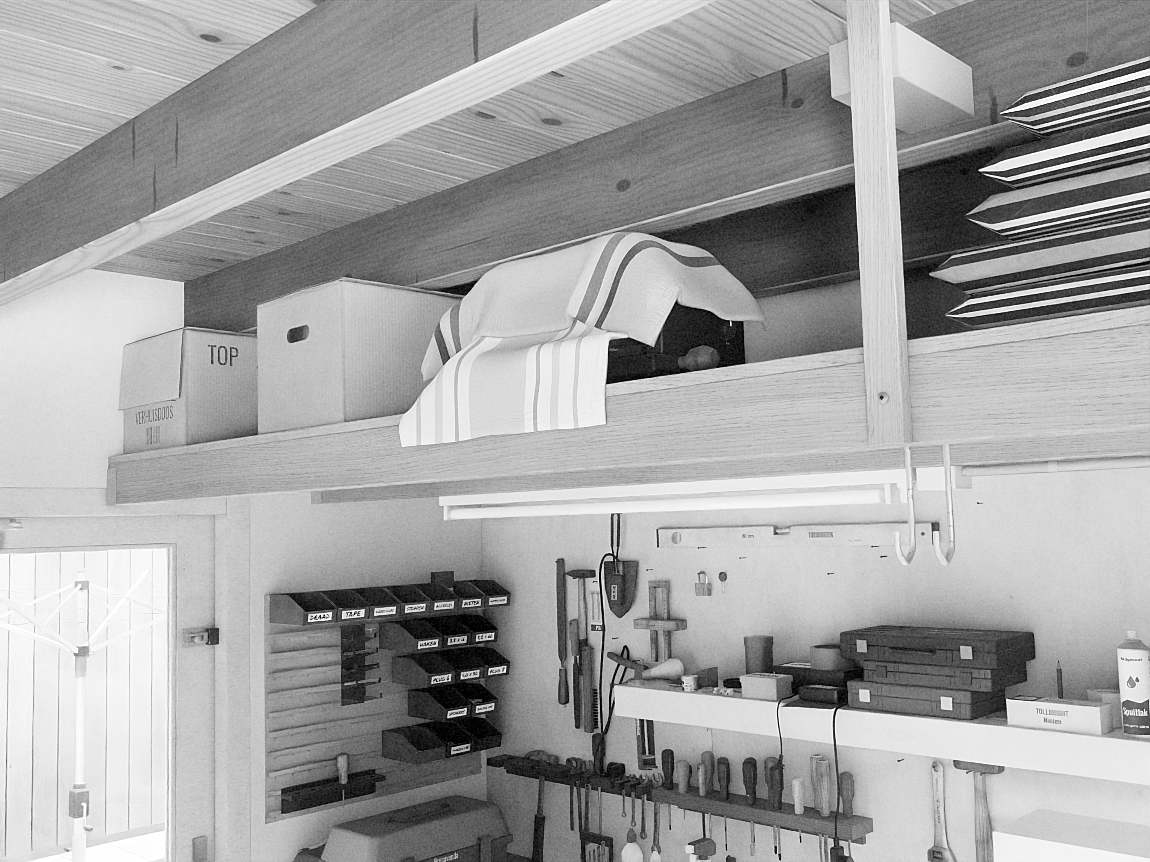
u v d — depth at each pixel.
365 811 3.168
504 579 3.474
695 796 2.823
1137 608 2.200
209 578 2.962
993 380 1.198
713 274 1.806
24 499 2.580
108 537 2.780
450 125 1.827
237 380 2.623
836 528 2.645
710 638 2.916
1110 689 2.157
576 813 3.221
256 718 2.951
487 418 1.755
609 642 3.160
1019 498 2.370
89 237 1.851
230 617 2.921
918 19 1.487
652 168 1.804
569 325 1.739
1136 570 2.204
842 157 1.561
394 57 1.281
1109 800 2.221
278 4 1.392
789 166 1.622
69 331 2.684
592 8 1.063
